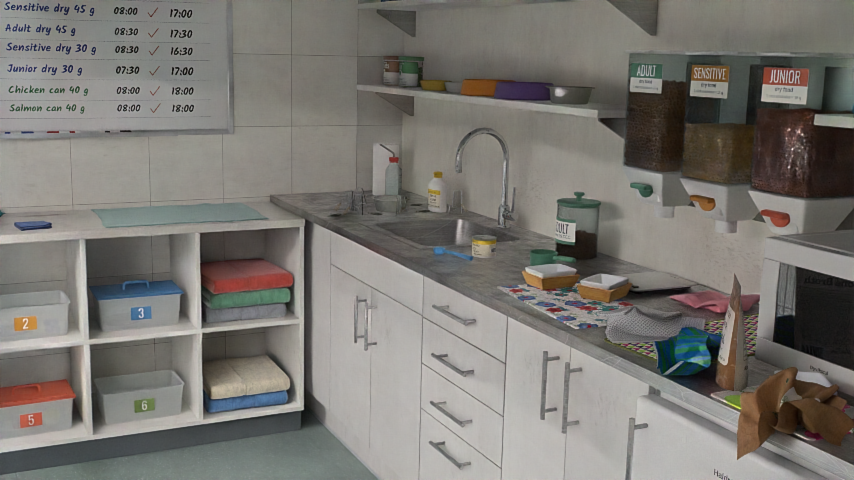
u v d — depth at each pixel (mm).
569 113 2863
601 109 2769
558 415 2378
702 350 1928
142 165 4013
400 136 4488
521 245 3261
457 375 2846
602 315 2364
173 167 4068
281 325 4145
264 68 4161
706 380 1939
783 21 2434
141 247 4069
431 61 4181
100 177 3950
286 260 4030
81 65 3834
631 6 2810
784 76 2170
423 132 4291
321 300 3859
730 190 2364
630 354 2096
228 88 4094
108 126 3917
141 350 4143
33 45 3748
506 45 3623
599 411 2224
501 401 2624
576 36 3224
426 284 2996
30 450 3595
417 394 3103
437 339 2950
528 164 3535
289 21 4173
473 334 2743
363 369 3503
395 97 4312
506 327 2578
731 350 1861
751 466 1749
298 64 4222
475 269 2883
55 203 3893
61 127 3842
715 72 2362
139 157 4002
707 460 1851
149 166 4026
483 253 3044
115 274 4042
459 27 3940
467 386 2794
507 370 2586
